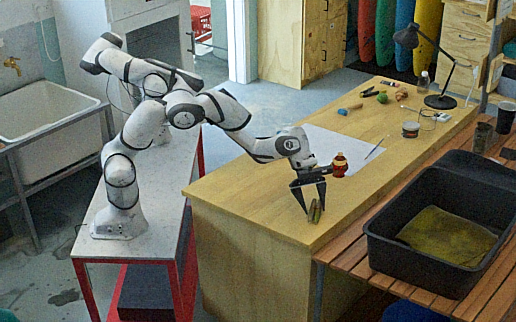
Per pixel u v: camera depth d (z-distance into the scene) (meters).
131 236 2.405
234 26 5.156
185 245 3.147
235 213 2.422
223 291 2.810
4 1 3.364
